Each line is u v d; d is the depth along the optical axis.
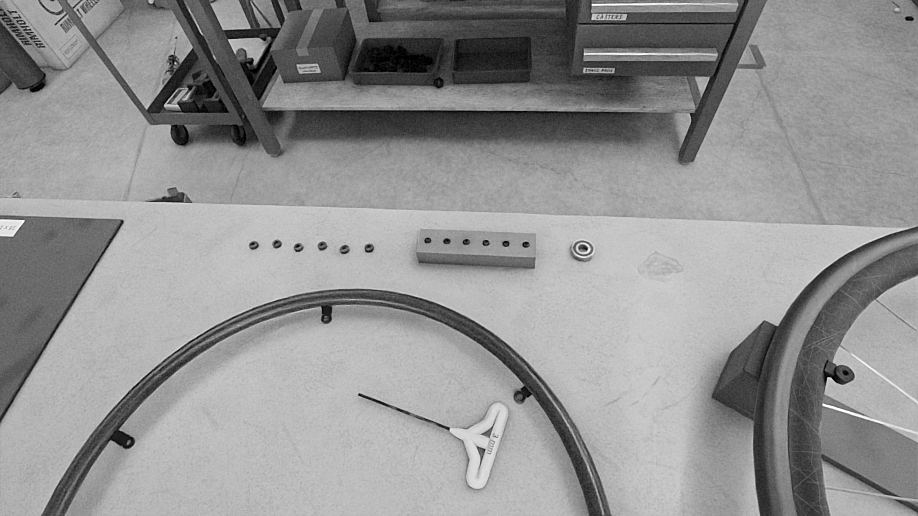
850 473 0.410
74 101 2.401
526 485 0.432
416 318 0.541
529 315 0.531
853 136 1.809
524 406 0.474
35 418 0.507
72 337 0.564
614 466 0.435
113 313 0.579
